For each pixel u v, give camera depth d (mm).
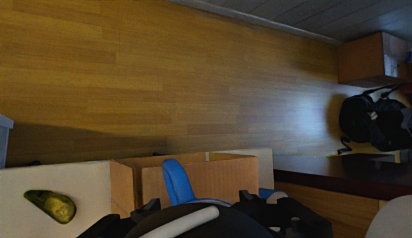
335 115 2079
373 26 1800
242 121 1557
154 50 1288
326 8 1508
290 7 1481
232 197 371
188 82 1379
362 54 1964
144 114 1240
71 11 1098
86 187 418
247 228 83
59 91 1055
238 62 1572
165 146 1285
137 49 1242
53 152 1030
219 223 80
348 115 2034
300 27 1775
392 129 2186
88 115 1108
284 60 1796
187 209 94
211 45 1474
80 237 139
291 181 644
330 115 2042
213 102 1455
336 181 542
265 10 1509
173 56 1342
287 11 1530
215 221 81
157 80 1286
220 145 1461
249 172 390
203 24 1455
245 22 1626
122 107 1186
